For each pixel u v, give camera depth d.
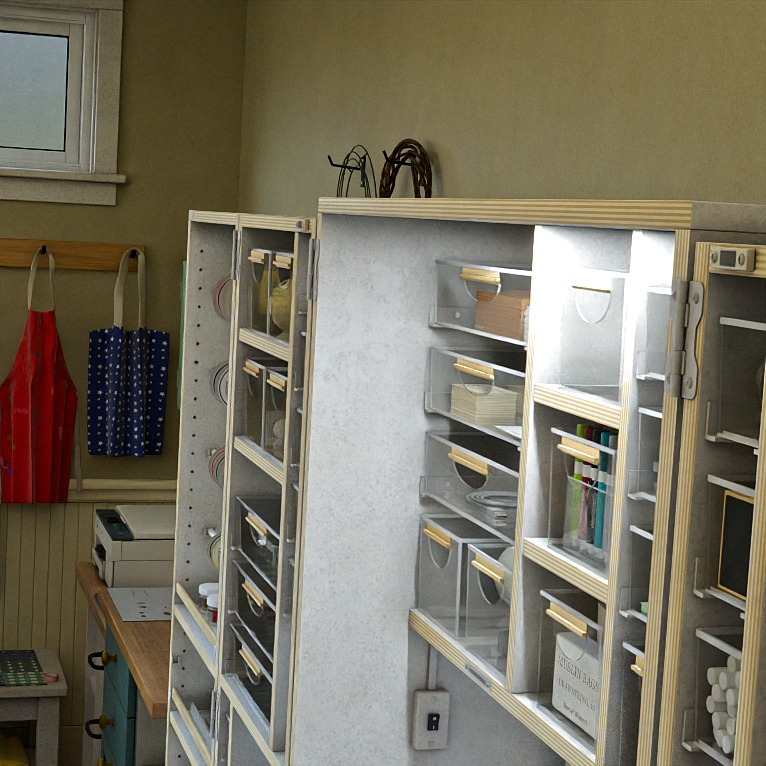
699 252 0.964
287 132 4.364
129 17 4.837
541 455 1.586
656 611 1.007
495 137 2.809
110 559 4.298
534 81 2.639
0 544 4.905
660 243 1.352
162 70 4.884
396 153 3.235
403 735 1.952
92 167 4.856
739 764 0.905
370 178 3.566
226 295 2.504
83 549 4.981
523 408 1.593
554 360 1.579
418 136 3.236
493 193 2.812
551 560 1.521
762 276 0.892
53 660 4.826
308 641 1.903
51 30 4.854
